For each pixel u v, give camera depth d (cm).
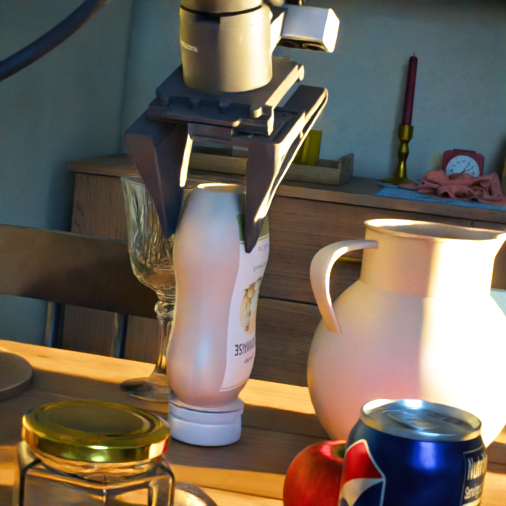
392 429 46.0
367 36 256.6
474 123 253.9
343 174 233.3
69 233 115.0
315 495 61.1
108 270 113.2
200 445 79.6
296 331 222.1
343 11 257.0
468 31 251.7
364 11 256.0
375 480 46.0
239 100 72.0
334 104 260.0
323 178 227.4
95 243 113.3
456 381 71.3
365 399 72.3
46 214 232.0
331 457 62.1
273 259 221.3
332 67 259.1
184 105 72.9
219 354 76.7
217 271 75.4
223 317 76.7
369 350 72.4
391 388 71.5
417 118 256.5
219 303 76.4
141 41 267.6
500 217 210.1
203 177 221.0
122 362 100.9
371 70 257.3
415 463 45.3
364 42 256.9
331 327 74.8
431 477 45.3
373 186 236.2
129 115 270.4
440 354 71.3
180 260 76.3
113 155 249.9
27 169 219.2
